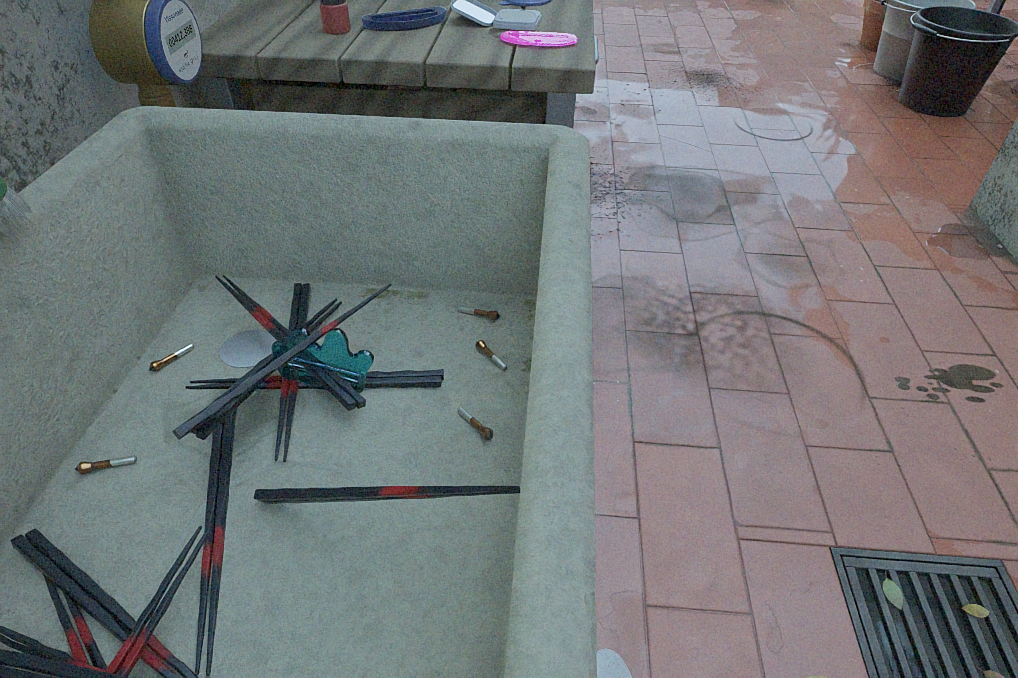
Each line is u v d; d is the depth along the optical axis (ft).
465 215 2.065
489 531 1.588
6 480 1.522
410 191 2.024
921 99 6.986
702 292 4.654
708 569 3.078
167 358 1.986
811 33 9.039
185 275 2.228
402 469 1.721
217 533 1.551
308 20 2.848
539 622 0.828
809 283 4.751
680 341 4.267
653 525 3.249
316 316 2.108
